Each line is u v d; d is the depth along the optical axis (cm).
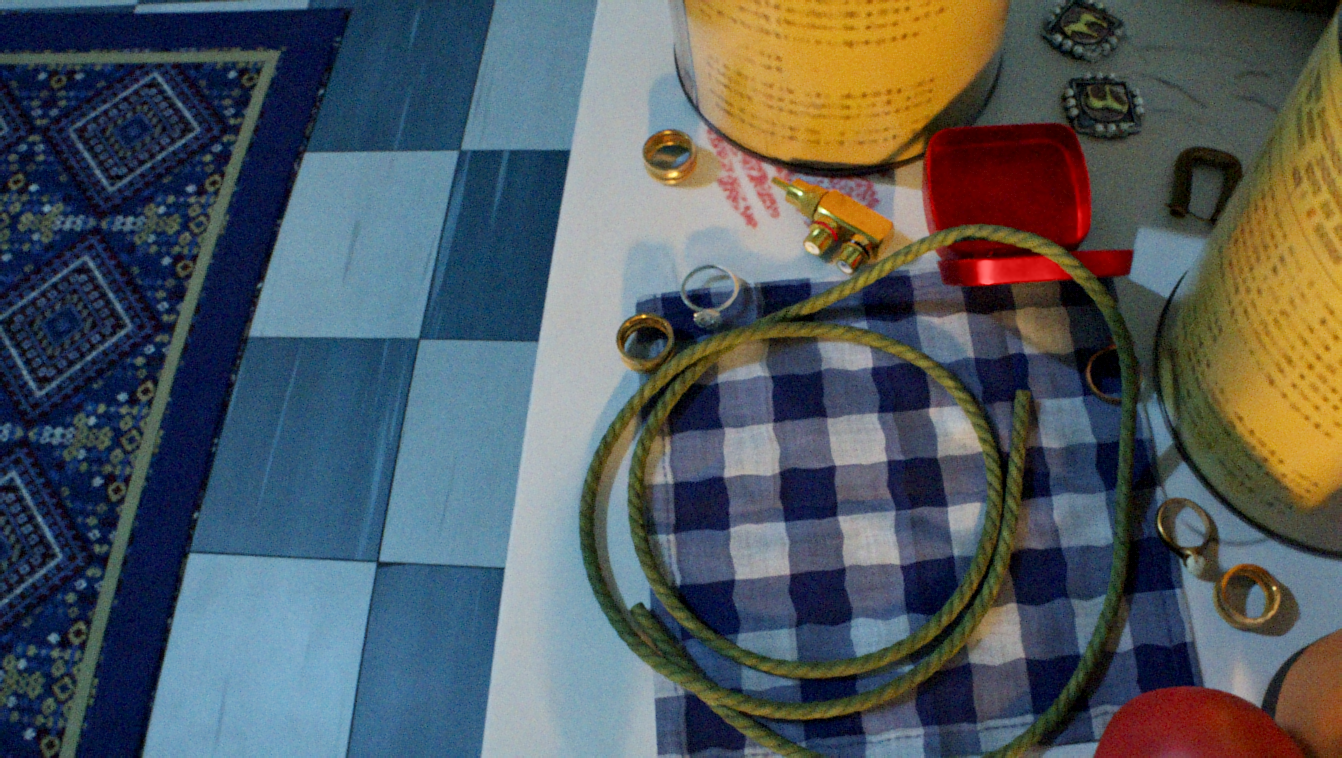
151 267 138.6
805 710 32.4
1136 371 33.3
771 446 35.8
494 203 140.9
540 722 33.1
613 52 41.4
